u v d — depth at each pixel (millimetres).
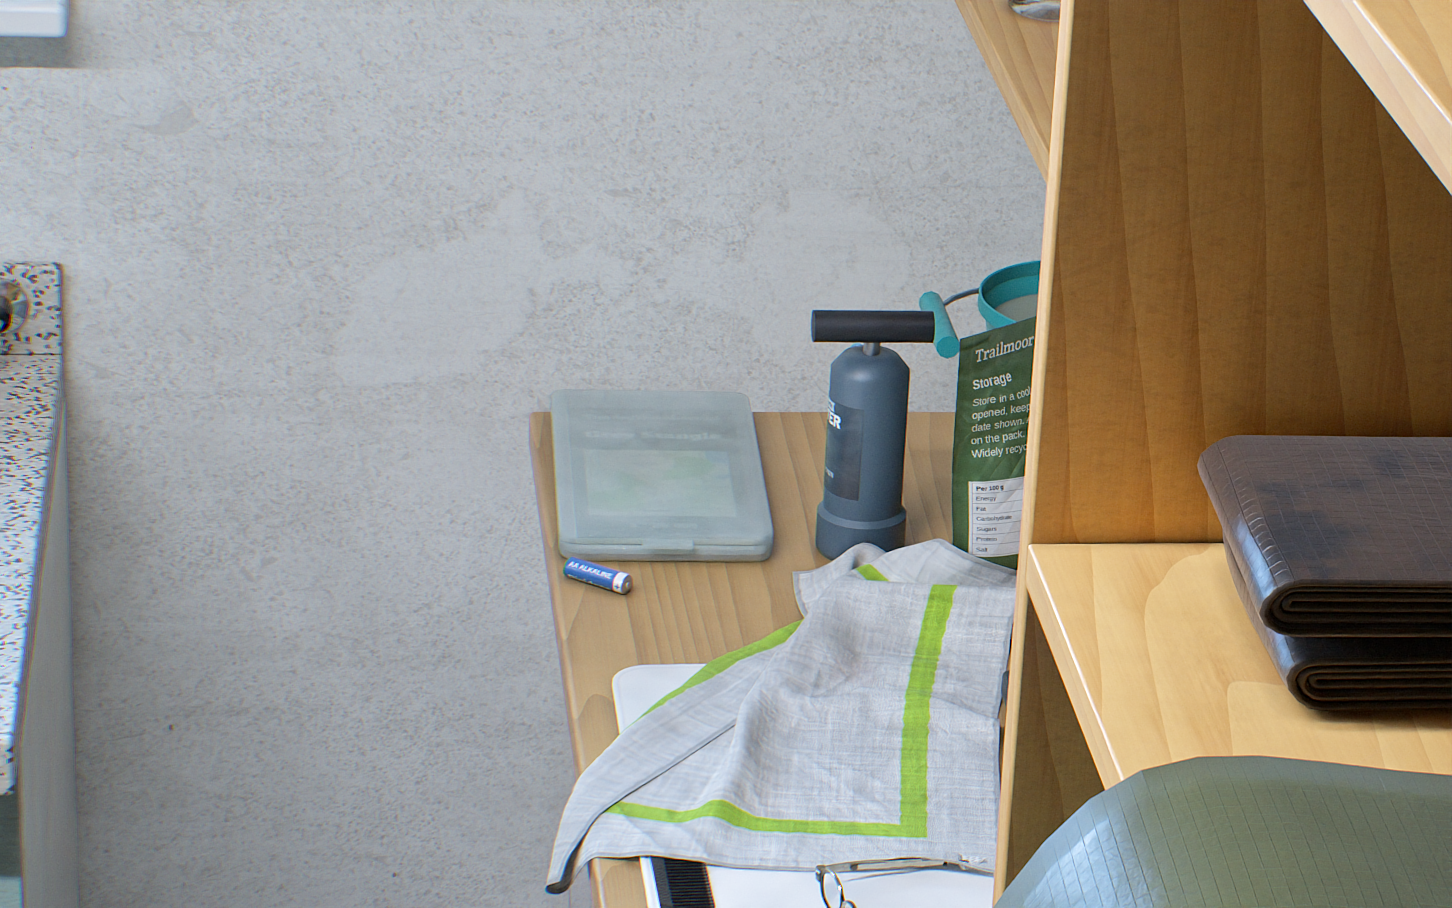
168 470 3029
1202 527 1567
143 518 3041
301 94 2933
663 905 2366
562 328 3050
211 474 3038
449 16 2932
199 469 3034
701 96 2998
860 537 2830
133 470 3023
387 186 2975
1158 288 1522
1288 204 1519
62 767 2928
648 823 2458
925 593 2744
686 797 2494
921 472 3003
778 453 3012
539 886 3242
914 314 2799
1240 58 1491
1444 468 1515
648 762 2529
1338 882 1304
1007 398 2747
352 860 3196
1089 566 1539
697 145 3013
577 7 2950
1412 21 1063
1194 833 1327
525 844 3223
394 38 2930
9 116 2894
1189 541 1569
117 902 3167
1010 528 2781
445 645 3137
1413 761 1413
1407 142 1519
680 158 3014
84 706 3093
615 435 2982
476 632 3138
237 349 3002
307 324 3006
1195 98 1493
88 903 3162
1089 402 1535
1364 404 1560
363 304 3008
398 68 2940
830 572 2789
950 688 2664
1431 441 1541
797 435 3046
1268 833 1327
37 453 2795
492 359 3048
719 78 2995
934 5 3008
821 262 3073
